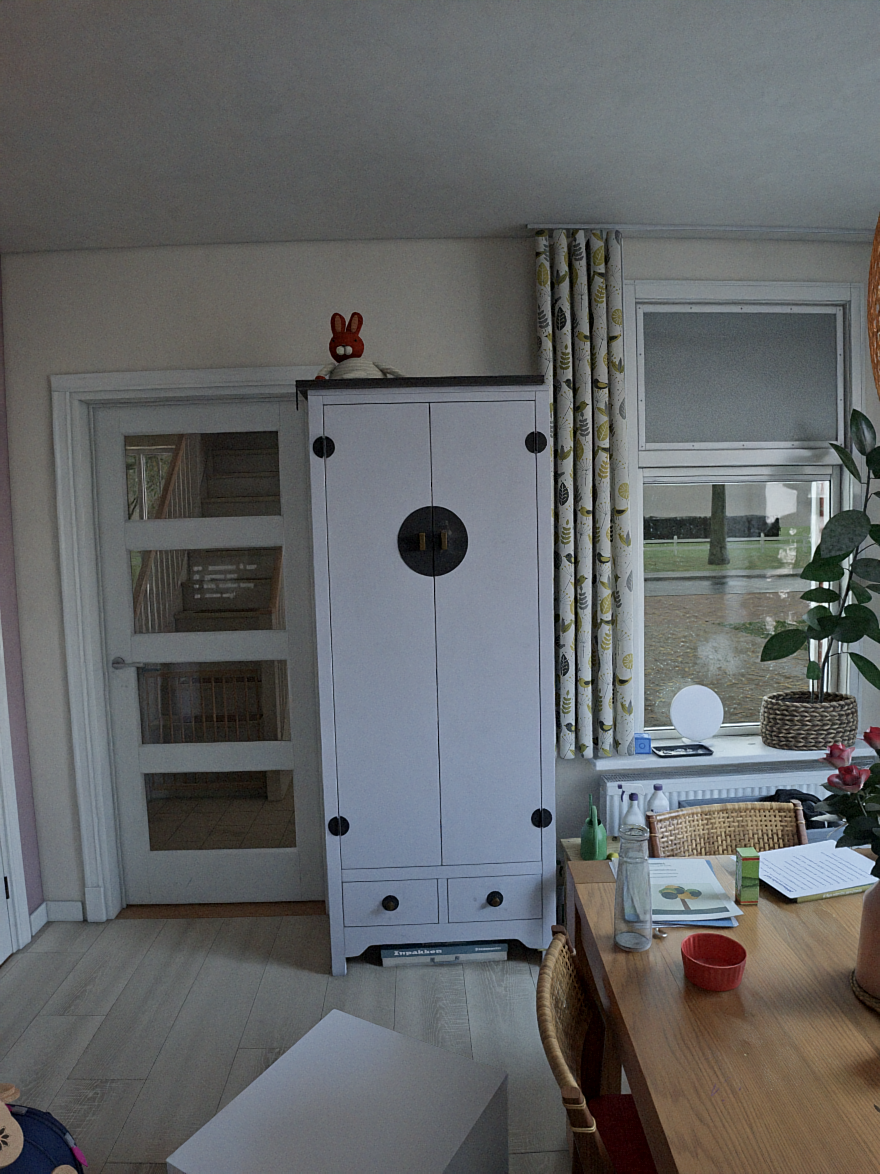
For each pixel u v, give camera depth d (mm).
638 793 2763
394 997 2372
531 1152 1724
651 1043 1072
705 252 2780
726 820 1922
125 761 2959
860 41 1582
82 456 2774
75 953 2643
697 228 2646
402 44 1606
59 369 2729
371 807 2459
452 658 2431
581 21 1536
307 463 2789
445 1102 1299
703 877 1584
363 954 2633
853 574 2878
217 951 2662
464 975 2487
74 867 2875
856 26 1530
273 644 2945
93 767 2848
